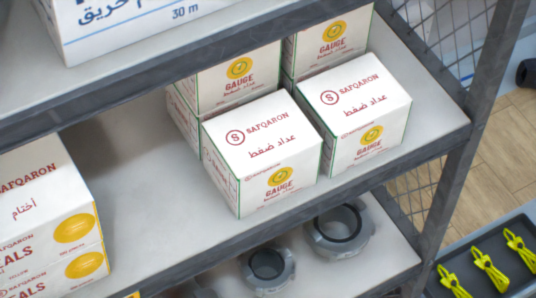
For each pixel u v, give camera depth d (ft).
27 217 2.562
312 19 2.371
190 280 4.026
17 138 2.096
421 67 3.577
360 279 4.258
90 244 2.774
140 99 3.419
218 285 4.206
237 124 3.040
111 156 3.258
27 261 2.652
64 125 2.139
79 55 2.111
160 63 2.157
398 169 3.361
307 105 3.139
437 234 4.145
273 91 3.185
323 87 3.152
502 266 5.365
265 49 2.975
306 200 3.188
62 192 2.618
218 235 3.085
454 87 3.533
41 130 2.122
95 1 2.008
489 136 5.942
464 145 3.566
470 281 5.297
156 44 2.186
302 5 2.290
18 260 2.622
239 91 3.076
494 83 3.268
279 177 3.047
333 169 3.203
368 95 3.140
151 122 3.357
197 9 2.213
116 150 3.275
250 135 3.015
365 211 4.309
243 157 2.961
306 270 4.274
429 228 4.142
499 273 5.212
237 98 3.106
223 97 3.052
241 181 2.934
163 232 3.082
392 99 3.134
